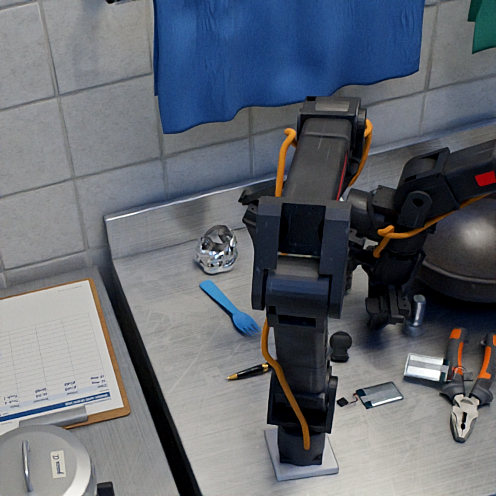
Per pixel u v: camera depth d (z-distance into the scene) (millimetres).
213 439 1162
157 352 1300
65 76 1255
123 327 1575
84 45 1229
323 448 1089
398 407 1152
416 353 1216
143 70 1274
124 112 1315
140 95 1301
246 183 1432
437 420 1126
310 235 807
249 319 1309
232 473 1116
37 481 1003
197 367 1264
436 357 1205
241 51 1187
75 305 1401
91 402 1240
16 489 1000
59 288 1440
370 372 1204
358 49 1215
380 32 1196
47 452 1033
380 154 1442
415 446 1102
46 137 1316
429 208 1059
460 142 1459
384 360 1216
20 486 1002
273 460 1108
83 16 1200
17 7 1173
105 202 1420
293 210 795
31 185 1369
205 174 1423
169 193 1435
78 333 1351
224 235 1425
